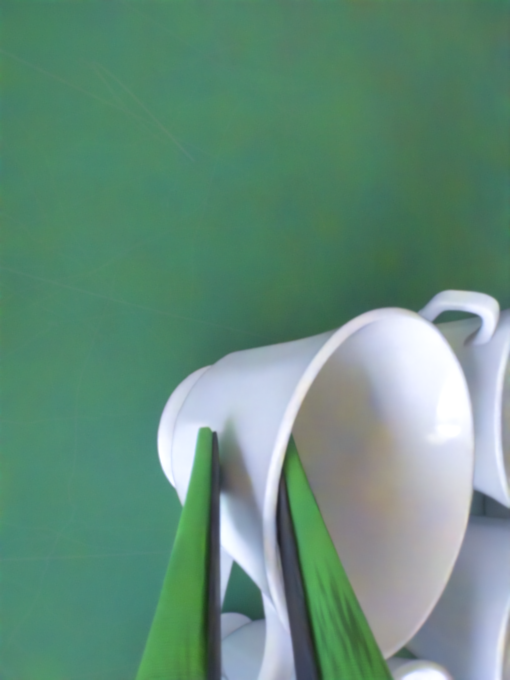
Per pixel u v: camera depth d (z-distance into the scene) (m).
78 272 0.145
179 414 0.142
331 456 0.175
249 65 0.188
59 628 0.142
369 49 0.240
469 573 0.186
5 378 0.131
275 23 0.197
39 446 0.138
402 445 0.158
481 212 0.327
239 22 0.185
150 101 0.160
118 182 0.153
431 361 0.140
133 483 0.157
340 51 0.225
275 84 0.198
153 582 0.162
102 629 0.151
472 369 0.173
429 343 0.135
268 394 0.108
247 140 0.188
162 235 0.163
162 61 0.163
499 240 0.347
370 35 0.241
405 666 0.125
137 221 0.157
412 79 0.267
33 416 0.136
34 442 0.137
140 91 0.157
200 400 0.137
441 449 0.151
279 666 0.098
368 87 0.240
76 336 0.144
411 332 0.130
